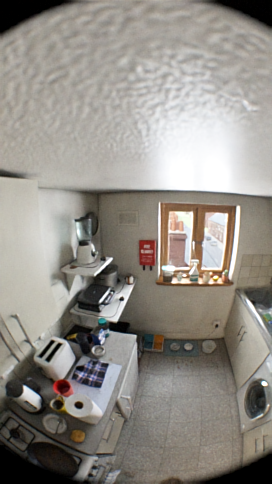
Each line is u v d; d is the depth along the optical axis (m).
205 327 1.858
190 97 0.140
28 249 0.494
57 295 1.035
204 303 1.778
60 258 1.105
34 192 0.504
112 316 1.141
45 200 0.911
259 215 1.419
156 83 0.118
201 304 1.788
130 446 0.439
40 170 0.453
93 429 0.314
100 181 0.882
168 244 1.842
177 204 1.679
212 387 1.078
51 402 0.382
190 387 1.147
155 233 1.698
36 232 0.536
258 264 1.532
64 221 1.146
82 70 0.083
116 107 0.172
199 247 1.738
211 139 0.273
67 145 0.293
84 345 0.844
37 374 0.590
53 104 0.133
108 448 0.300
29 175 0.483
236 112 0.150
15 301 0.407
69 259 1.225
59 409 0.389
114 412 0.545
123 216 1.719
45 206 0.918
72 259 1.270
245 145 0.263
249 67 0.053
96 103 0.155
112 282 1.578
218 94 0.120
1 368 0.245
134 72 0.098
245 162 0.386
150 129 0.253
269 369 0.600
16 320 0.393
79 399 0.396
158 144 0.334
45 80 0.080
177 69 0.089
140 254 1.742
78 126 0.215
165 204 1.704
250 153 0.302
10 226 0.404
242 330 1.295
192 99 0.144
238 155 0.340
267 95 0.083
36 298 0.517
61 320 1.045
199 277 1.818
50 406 0.390
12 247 0.416
